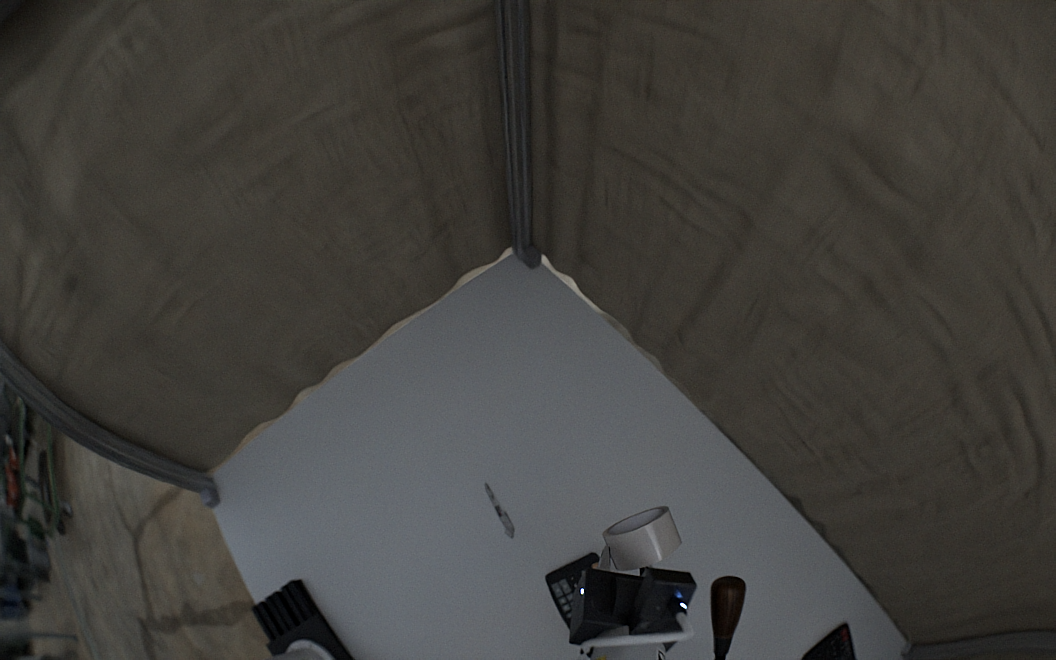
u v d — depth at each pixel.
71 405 0.281
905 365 0.332
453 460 0.734
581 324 0.887
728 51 0.310
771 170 0.368
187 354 0.482
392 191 0.606
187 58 0.222
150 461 0.475
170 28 0.168
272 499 0.671
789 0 0.216
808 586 0.572
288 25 0.299
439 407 0.788
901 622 0.440
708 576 0.611
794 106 0.296
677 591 0.256
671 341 0.755
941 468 0.310
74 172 0.158
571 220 0.788
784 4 0.223
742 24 0.274
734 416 0.705
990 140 0.107
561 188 0.727
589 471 0.724
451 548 0.648
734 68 0.319
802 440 0.569
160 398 0.481
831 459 0.521
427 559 0.636
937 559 0.322
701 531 0.657
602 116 0.522
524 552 0.647
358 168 0.532
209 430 0.626
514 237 0.928
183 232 0.374
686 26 0.326
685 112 0.411
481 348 0.857
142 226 0.311
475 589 0.611
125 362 0.384
